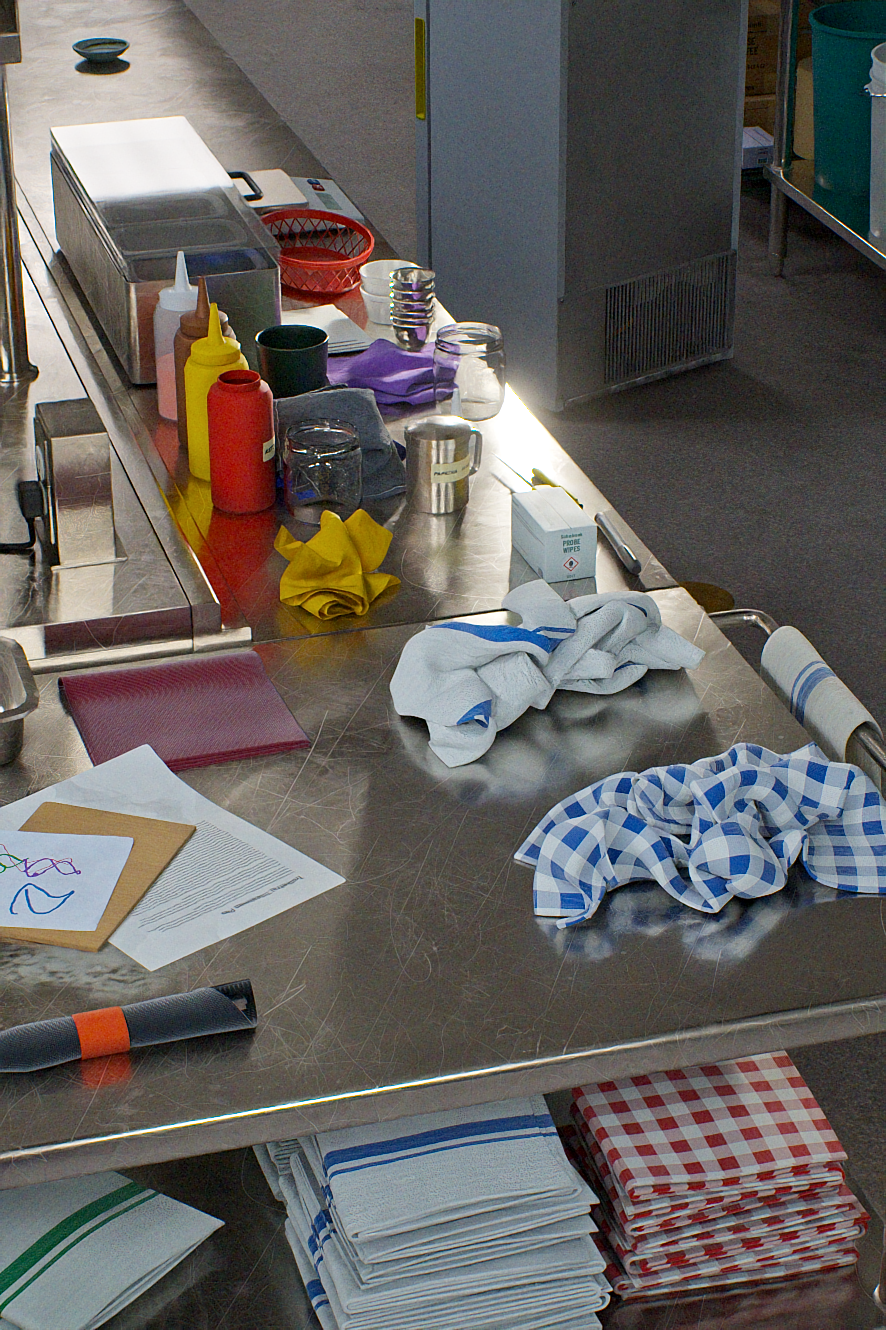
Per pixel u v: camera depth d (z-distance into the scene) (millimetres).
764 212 6740
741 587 4921
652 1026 2236
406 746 2644
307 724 2684
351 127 7383
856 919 2373
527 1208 2381
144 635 2802
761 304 6179
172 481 3152
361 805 2548
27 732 2674
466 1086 2190
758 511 5205
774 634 2856
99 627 2784
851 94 5941
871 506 5221
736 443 5490
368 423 3154
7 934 2356
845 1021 2268
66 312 3543
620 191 5486
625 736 2659
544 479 3176
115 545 2894
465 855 2469
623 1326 2465
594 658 2695
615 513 3111
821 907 2390
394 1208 2347
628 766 2608
